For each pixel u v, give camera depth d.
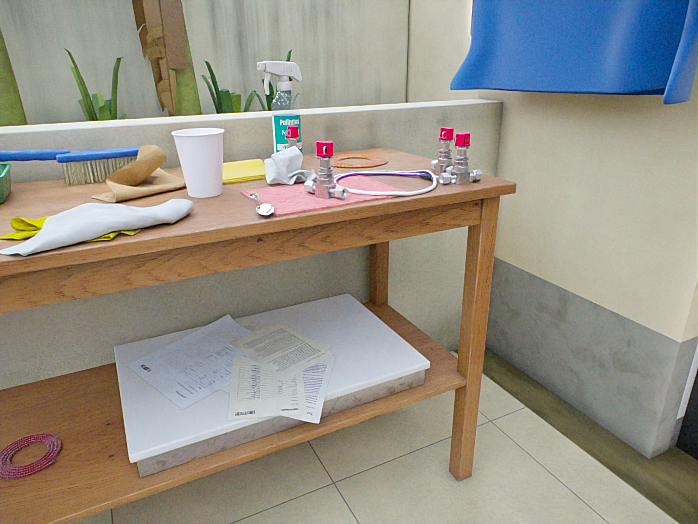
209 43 4.013
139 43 3.799
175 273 0.767
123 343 1.268
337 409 1.043
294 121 1.152
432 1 4.372
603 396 1.412
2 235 0.726
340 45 4.493
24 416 1.048
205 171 0.889
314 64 4.444
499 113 1.560
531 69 1.300
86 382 1.156
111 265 0.722
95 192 0.957
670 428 1.313
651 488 1.228
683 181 1.117
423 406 1.529
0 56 2.891
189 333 1.242
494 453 1.345
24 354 1.172
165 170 1.140
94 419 1.037
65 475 0.897
